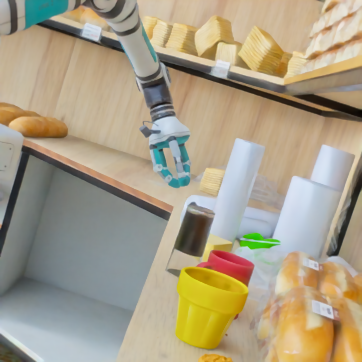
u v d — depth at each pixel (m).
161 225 3.344
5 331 2.702
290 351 0.841
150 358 0.948
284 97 3.164
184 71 3.242
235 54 2.410
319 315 0.888
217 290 1.013
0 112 2.789
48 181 3.276
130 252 3.364
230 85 3.241
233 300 1.023
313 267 1.177
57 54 3.283
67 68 3.293
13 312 2.913
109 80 3.287
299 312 0.886
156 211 2.288
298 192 1.865
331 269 1.213
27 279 3.373
